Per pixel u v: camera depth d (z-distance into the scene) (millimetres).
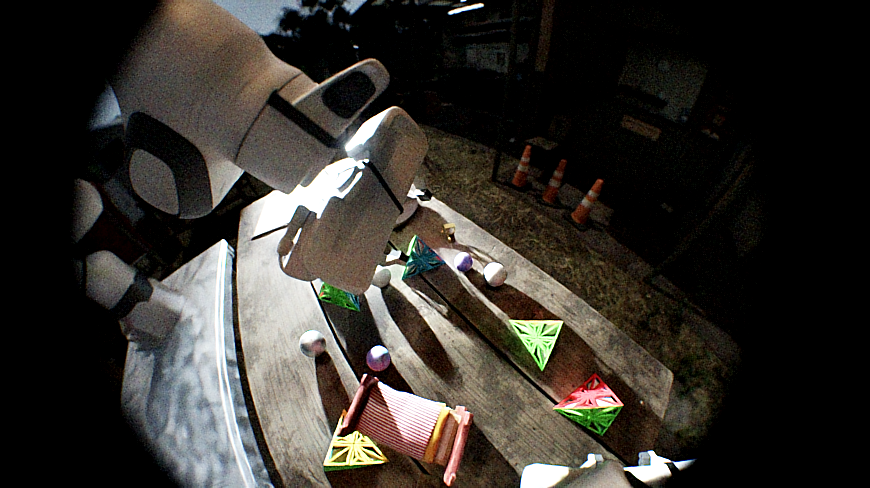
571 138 2000
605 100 1499
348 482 136
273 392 211
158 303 228
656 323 801
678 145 1047
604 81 1336
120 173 1873
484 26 3604
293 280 364
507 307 304
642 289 942
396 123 180
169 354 204
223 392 187
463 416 146
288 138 95
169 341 224
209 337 249
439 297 328
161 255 1444
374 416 150
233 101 69
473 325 290
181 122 60
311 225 144
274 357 251
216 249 426
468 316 300
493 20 3468
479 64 4625
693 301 796
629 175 1663
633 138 1441
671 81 1486
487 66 4474
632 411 147
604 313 943
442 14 4274
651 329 787
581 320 267
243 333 276
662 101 1794
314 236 136
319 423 189
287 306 321
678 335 691
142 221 1144
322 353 263
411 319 303
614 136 1623
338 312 314
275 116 85
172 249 1556
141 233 1156
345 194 148
